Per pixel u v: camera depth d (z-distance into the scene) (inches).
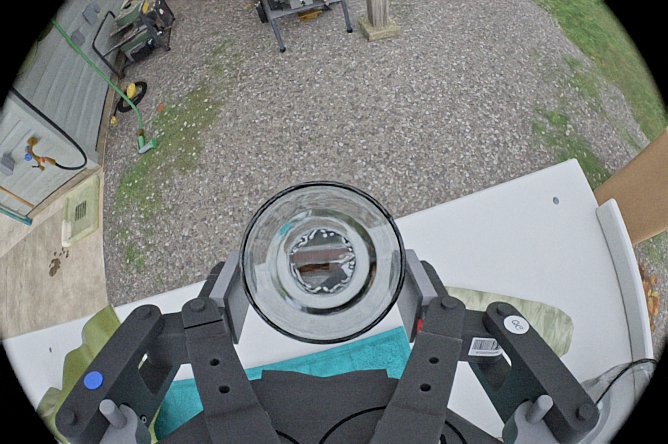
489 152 48.31
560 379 2.36
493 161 47.74
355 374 2.89
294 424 2.28
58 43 40.70
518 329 3.19
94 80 57.33
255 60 61.21
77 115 50.34
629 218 33.56
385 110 52.94
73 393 1.98
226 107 58.05
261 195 51.16
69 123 47.35
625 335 7.84
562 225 9.65
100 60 59.83
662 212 24.97
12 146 36.52
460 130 50.11
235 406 2.17
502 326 3.30
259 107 56.74
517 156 47.46
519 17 58.08
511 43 55.27
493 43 55.61
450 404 8.56
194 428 2.10
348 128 52.61
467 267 9.80
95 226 53.79
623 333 7.89
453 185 47.45
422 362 2.67
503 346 3.15
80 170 55.70
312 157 51.94
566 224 9.63
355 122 52.92
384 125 52.06
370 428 2.25
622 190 34.32
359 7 63.15
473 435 2.05
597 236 9.26
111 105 66.33
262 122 55.53
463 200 10.46
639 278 7.38
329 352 9.44
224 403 2.18
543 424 2.16
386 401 2.52
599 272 8.87
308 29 62.33
